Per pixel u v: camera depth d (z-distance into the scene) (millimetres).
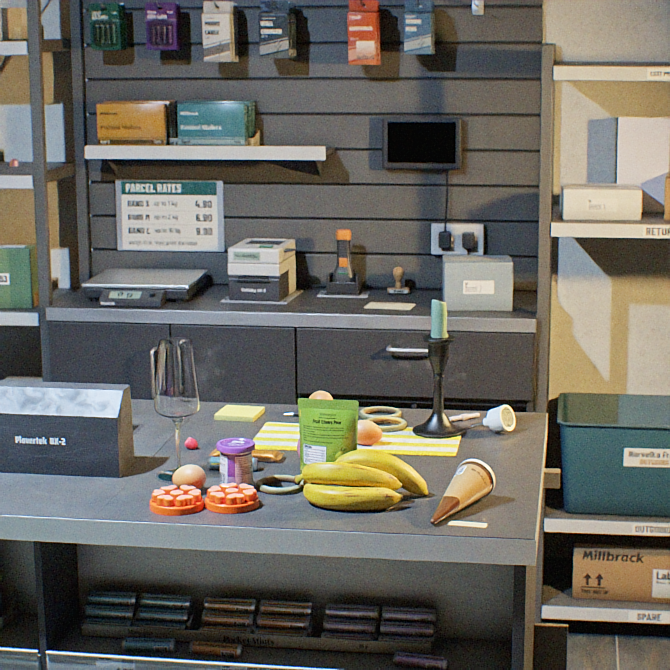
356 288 4225
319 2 4218
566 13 4143
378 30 4097
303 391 4039
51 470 2526
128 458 2557
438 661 2327
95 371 4119
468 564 2430
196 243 4406
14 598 2544
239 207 4372
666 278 4246
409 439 2720
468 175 4252
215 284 4440
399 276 4248
